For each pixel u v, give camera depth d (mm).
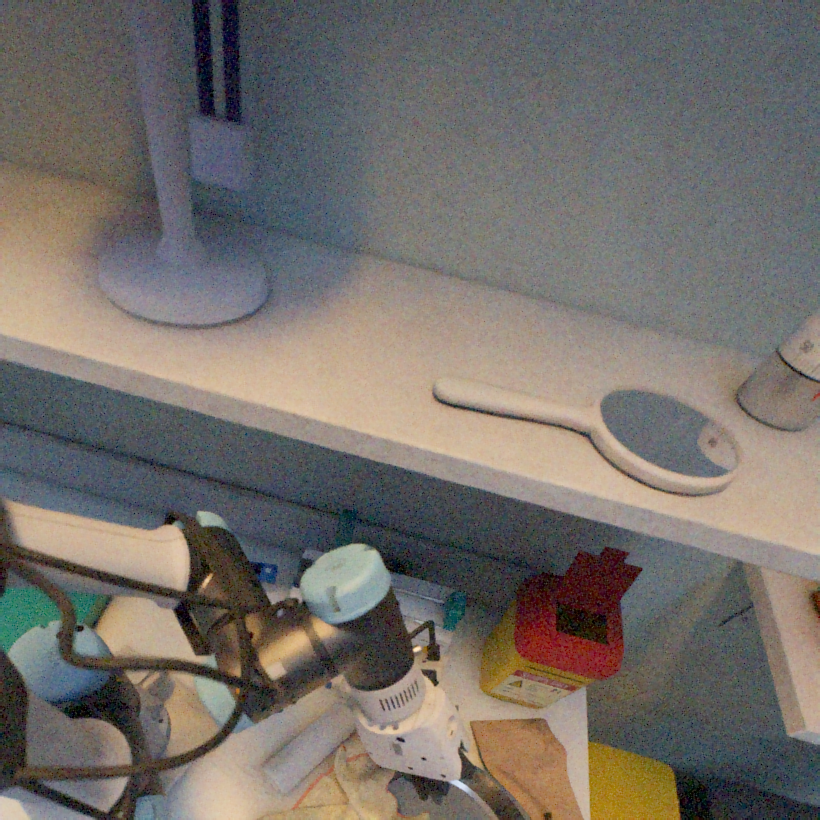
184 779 569
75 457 708
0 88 381
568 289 396
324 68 327
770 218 332
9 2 339
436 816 578
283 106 348
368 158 360
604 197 345
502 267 395
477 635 722
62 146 402
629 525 299
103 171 410
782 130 299
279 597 715
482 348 353
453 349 348
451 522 648
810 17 264
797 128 297
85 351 297
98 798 320
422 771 422
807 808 962
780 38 272
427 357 339
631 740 1055
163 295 314
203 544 315
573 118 317
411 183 365
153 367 297
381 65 319
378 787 550
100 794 320
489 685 647
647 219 349
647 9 275
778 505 300
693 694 844
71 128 391
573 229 364
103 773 209
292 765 541
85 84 365
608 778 946
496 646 638
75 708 372
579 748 648
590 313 401
